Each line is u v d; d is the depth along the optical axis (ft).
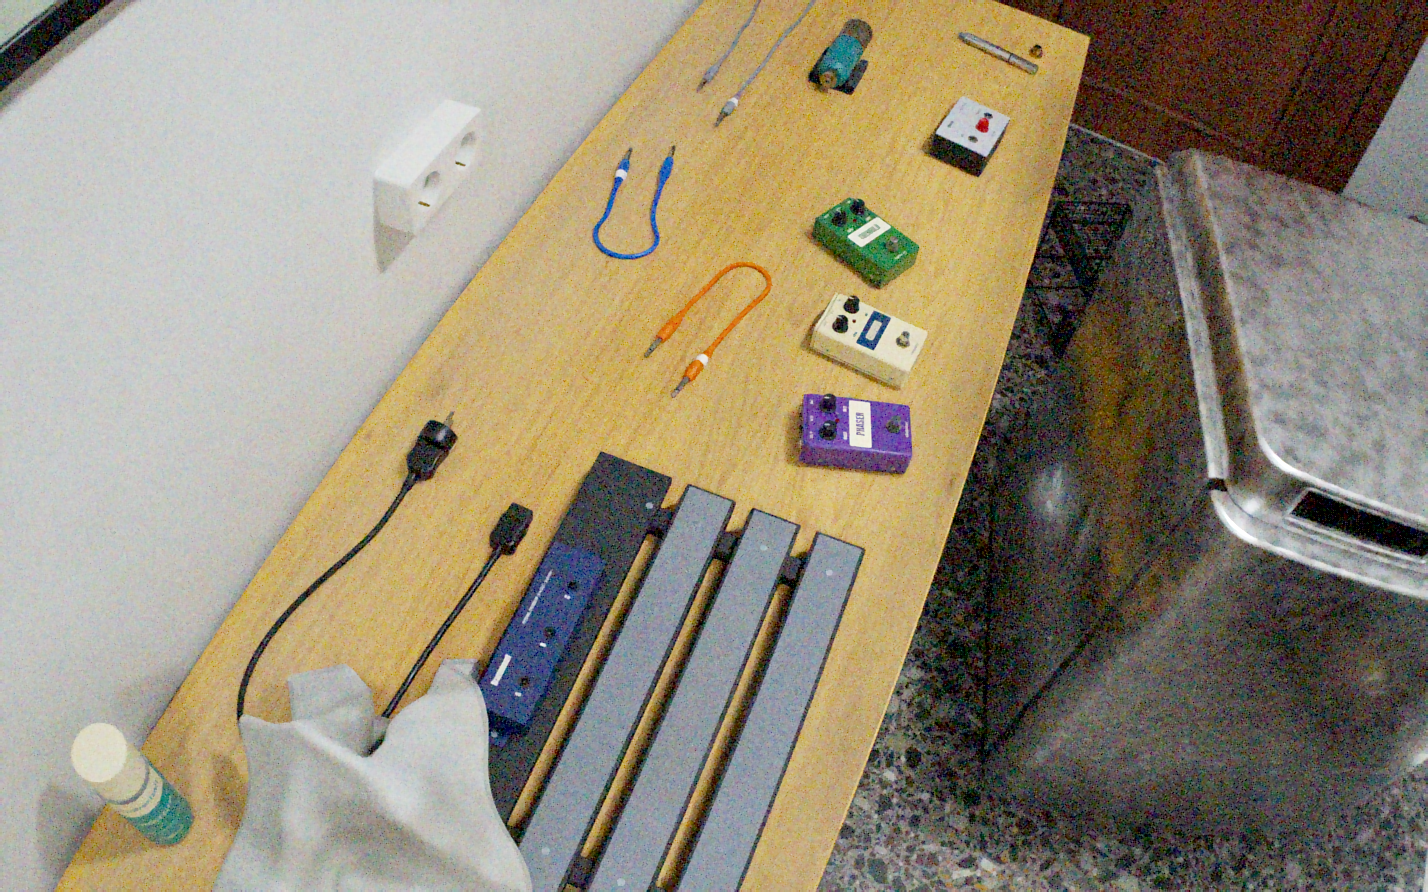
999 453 7.441
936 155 4.760
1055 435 5.906
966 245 4.465
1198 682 4.409
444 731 2.852
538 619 3.104
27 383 2.084
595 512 3.433
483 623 3.302
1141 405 4.653
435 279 3.919
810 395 3.770
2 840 2.415
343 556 3.365
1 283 1.901
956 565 6.893
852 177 4.643
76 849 2.795
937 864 5.747
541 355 3.921
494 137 3.904
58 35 1.700
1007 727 5.727
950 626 6.635
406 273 3.681
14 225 1.877
